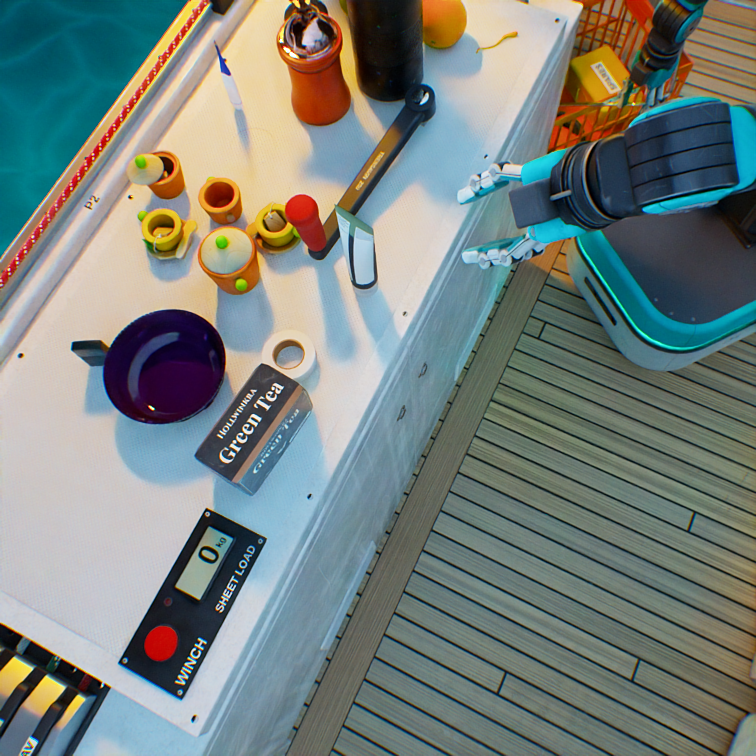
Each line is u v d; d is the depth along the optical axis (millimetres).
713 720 1513
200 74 1143
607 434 1732
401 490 1553
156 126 1094
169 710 794
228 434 816
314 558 960
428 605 1620
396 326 937
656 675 1547
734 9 2150
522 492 1695
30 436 911
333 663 1590
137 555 852
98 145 1018
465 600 1620
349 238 835
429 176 1012
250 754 1121
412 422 1292
